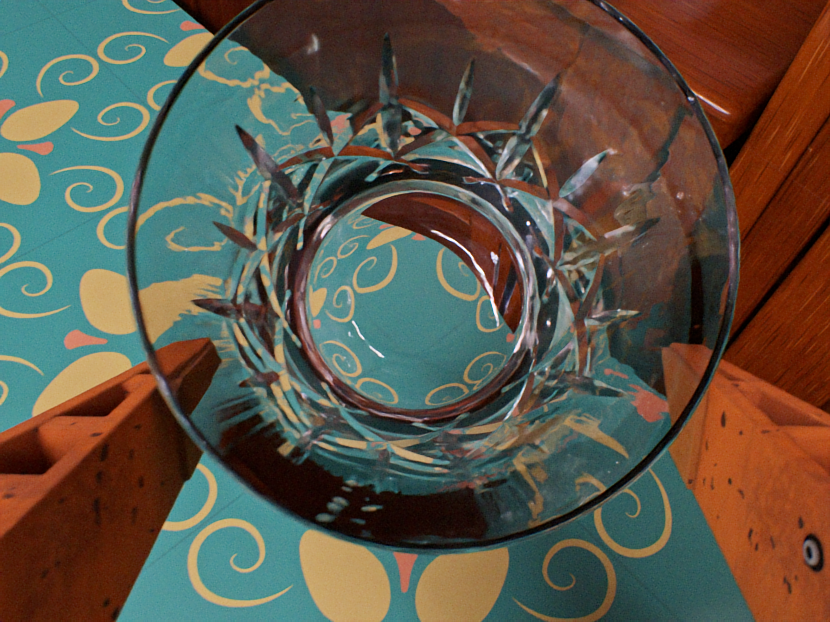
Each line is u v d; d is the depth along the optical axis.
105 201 0.279
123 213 0.276
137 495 0.092
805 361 0.338
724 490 0.095
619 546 0.215
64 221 0.272
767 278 0.328
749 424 0.087
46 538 0.071
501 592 0.205
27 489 0.073
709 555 0.215
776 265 0.321
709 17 0.310
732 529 0.092
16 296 0.252
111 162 0.291
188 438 0.108
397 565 0.208
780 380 0.356
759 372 0.363
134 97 0.314
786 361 0.346
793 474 0.077
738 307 0.350
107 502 0.084
